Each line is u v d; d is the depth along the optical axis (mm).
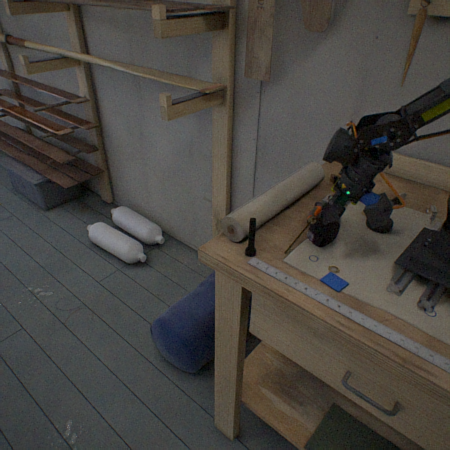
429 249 825
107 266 2146
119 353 1660
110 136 2360
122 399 1482
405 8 1041
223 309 1007
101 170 2479
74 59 2126
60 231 2431
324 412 1212
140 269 2126
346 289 792
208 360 1534
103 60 1842
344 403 1238
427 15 998
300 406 1229
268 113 1494
